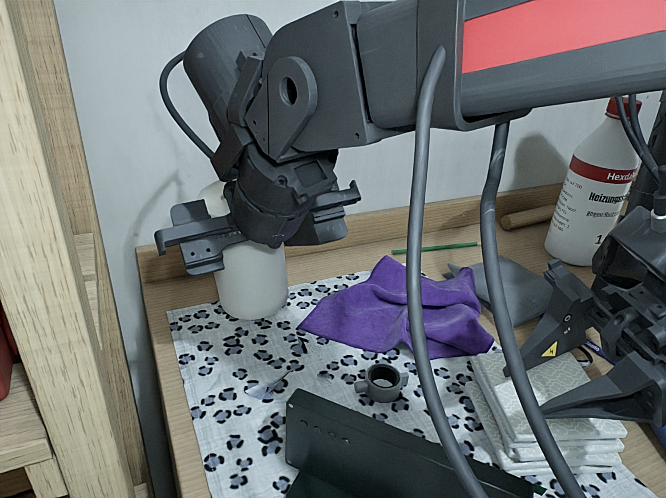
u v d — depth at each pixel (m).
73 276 0.252
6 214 0.223
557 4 0.148
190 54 0.301
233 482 0.415
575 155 0.715
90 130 0.551
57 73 0.465
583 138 0.896
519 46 0.160
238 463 0.431
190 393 0.495
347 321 0.596
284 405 0.489
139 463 0.760
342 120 0.223
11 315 0.247
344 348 0.565
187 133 0.330
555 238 0.765
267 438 0.455
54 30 0.448
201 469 0.425
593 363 0.573
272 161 0.288
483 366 0.477
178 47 0.546
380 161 0.735
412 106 0.197
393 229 0.788
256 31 0.300
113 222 0.613
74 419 0.294
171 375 0.516
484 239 0.186
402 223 0.790
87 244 0.485
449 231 0.834
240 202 0.340
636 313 0.346
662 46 0.131
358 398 0.503
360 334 0.585
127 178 0.593
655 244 0.298
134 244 0.638
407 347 0.574
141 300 0.683
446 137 0.764
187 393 0.495
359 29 0.204
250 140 0.284
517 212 0.893
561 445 0.426
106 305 0.605
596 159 0.683
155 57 0.542
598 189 0.695
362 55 0.207
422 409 0.496
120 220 0.615
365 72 0.209
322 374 0.525
